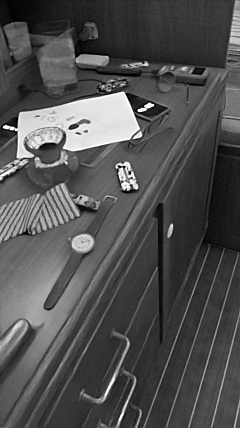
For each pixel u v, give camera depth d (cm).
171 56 97.4
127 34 98.7
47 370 37.2
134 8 92.7
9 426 33.3
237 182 120.1
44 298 46.3
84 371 45.8
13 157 71.4
